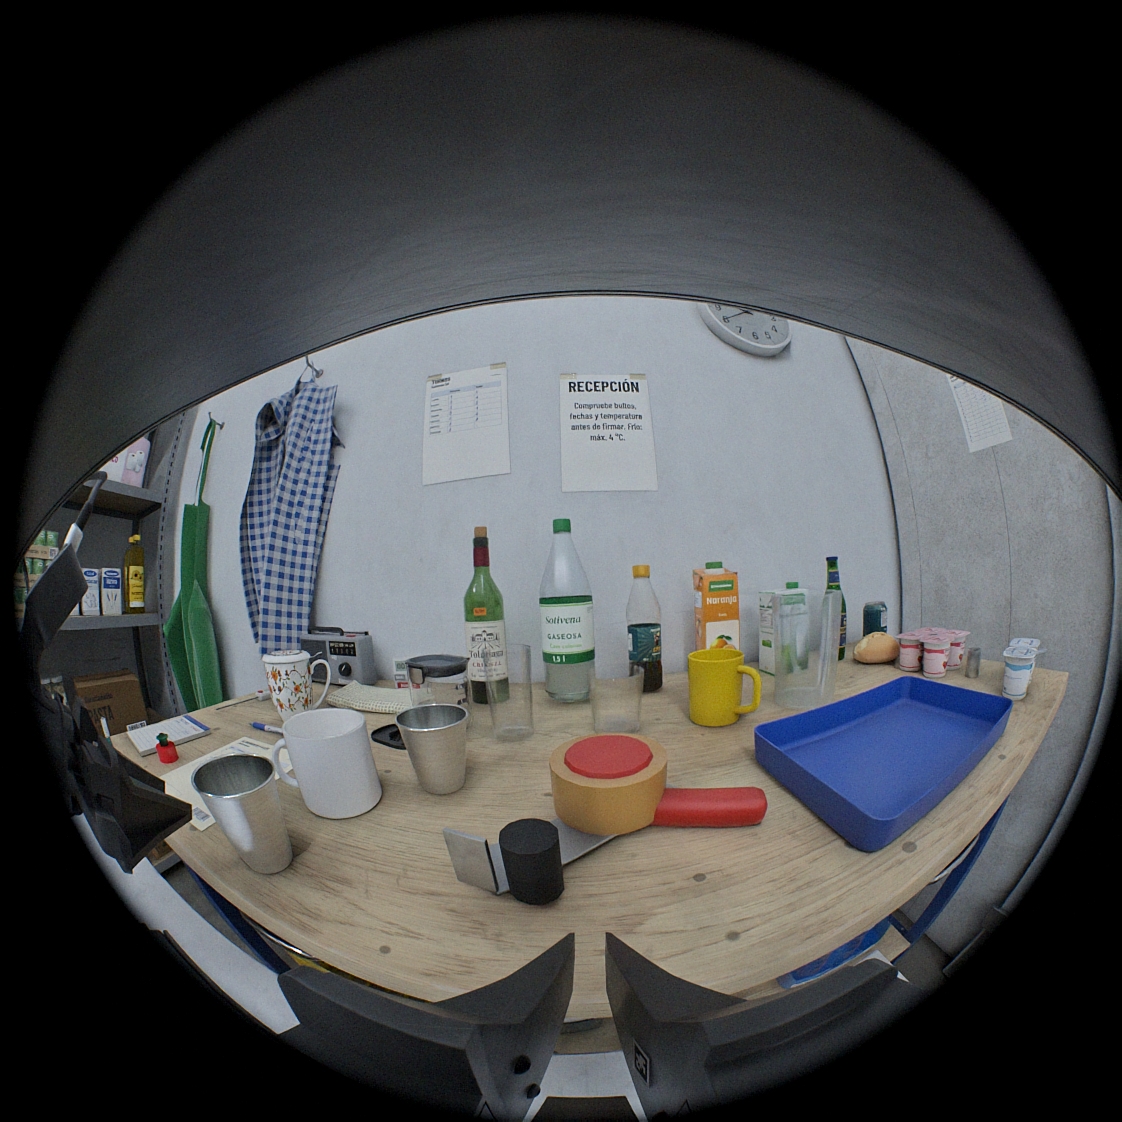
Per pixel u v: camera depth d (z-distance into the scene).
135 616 0.505
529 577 0.732
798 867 0.140
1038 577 0.215
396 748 0.378
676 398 0.748
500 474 0.741
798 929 0.087
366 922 0.107
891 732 0.259
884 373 0.627
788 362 0.754
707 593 0.584
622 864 0.189
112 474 0.363
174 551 0.744
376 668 0.724
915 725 0.248
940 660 0.336
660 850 0.199
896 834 0.113
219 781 0.130
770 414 0.746
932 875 0.068
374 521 0.739
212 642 0.679
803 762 0.272
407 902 0.136
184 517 0.650
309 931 0.078
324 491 0.737
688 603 0.727
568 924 0.132
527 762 0.364
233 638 0.729
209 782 0.119
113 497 0.435
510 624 0.727
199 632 0.663
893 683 0.326
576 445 0.741
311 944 0.070
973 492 0.409
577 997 0.074
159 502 0.637
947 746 0.177
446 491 0.741
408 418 0.750
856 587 0.725
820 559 0.729
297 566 0.673
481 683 0.575
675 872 0.172
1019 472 0.247
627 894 0.157
